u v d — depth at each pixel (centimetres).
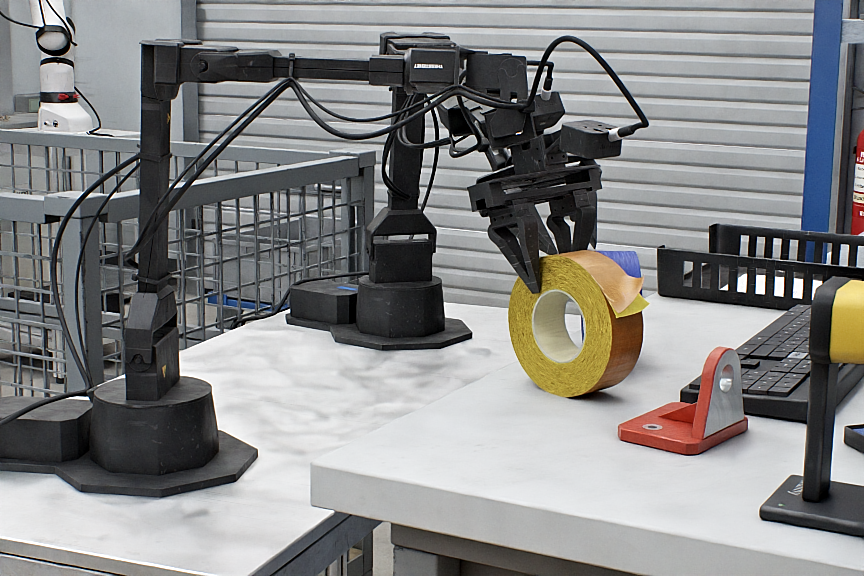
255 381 185.8
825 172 204.7
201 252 235.3
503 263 544.8
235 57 138.3
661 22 502.9
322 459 119.3
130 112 632.6
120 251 217.3
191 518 136.4
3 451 150.4
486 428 128.6
